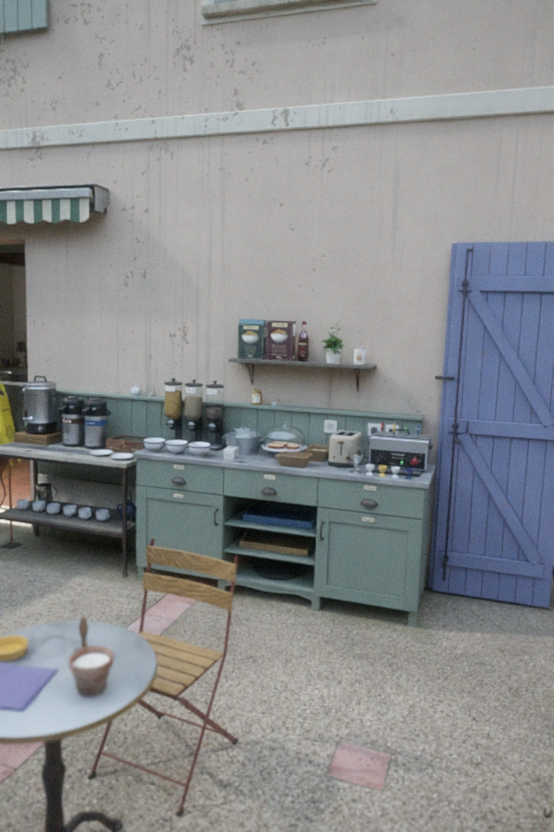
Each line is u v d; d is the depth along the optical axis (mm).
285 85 4128
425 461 3761
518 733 2721
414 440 3771
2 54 4764
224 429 4432
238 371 4474
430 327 4025
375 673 3160
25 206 4635
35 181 4808
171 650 2432
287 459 3804
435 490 4092
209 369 4543
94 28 4503
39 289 4913
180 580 2529
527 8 3641
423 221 3961
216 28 4226
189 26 4283
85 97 4591
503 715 2846
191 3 4260
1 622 3565
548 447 3826
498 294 3807
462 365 3919
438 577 4126
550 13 3608
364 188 4050
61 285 4846
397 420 4044
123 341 4736
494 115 3750
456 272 3864
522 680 3139
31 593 3955
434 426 4092
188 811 2226
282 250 4268
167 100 4396
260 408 4315
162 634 3487
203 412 4467
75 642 1963
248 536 4177
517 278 3744
